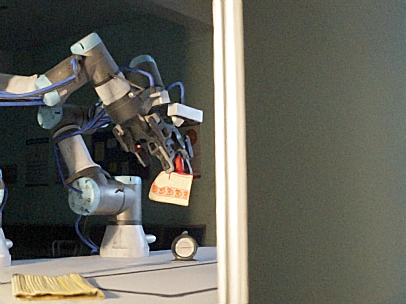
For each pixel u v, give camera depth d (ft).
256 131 1.648
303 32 1.920
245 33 1.638
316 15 2.010
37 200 25.151
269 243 1.666
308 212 1.862
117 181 5.239
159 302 2.508
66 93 4.019
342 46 2.167
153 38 22.143
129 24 22.869
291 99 1.821
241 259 1.575
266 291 1.640
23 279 3.052
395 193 2.523
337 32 2.141
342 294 2.036
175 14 18.852
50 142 24.911
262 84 1.691
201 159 20.584
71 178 4.966
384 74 2.512
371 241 2.272
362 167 2.237
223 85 1.647
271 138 1.710
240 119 1.605
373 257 2.282
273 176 1.705
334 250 1.999
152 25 22.217
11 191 26.194
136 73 4.778
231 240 1.600
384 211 2.402
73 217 23.854
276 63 1.763
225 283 1.599
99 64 4.068
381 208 2.376
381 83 2.472
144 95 4.686
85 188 4.900
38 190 25.152
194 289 2.942
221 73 1.650
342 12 2.196
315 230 1.894
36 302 2.458
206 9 19.866
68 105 5.328
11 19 22.088
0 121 26.991
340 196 2.061
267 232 1.661
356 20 2.303
